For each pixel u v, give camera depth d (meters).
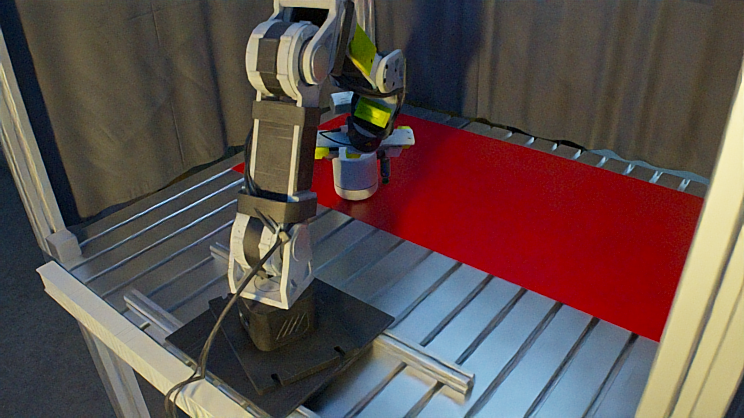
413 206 1.013
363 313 0.744
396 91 0.813
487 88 1.300
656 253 0.872
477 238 0.924
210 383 0.692
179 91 1.091
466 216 0.980
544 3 1.114
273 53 0.581
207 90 1.126
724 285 0.254
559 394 0.653
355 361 0.726
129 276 0.869
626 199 1.011
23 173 0.844
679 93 1.027
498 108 1.286
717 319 0.263
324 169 1.143
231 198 1.060
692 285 0.255
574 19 1.087
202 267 0.883
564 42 1.115
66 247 0.897
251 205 0.631
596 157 1.154
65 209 0.980
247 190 0.641
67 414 1.729
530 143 1.239
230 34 1.134
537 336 0.751
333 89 1.420
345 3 0.634
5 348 1.979
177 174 1.139
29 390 1.812
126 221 1.007
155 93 1.040
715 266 0.244
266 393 0.636
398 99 0.841
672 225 0.936
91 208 1.013
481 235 0.931
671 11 0.976
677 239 0.902
